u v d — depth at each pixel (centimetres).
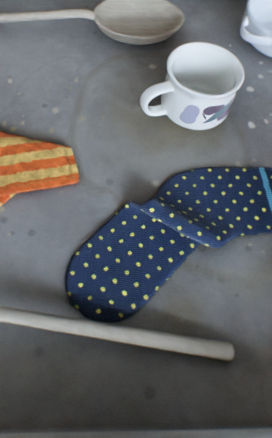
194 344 40.2
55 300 43.2
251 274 46.2
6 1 70.0
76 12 64.2
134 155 54.1
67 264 45.4
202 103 52.0
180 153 54.8
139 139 55.6
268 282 45.8
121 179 51.9
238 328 42.9
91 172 52.2
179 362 40.7
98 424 37.4
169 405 38.6
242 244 48.1
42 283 44.1
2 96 58.2
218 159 54.7
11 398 38.0
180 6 72.5
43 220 48.1
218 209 50.0
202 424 37.9
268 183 52.6
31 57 62.9
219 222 48.7
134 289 43.9
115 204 49.9
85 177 51.7
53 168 51.2
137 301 43.2
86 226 48.1
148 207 45.9
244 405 39.0
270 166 54.6
